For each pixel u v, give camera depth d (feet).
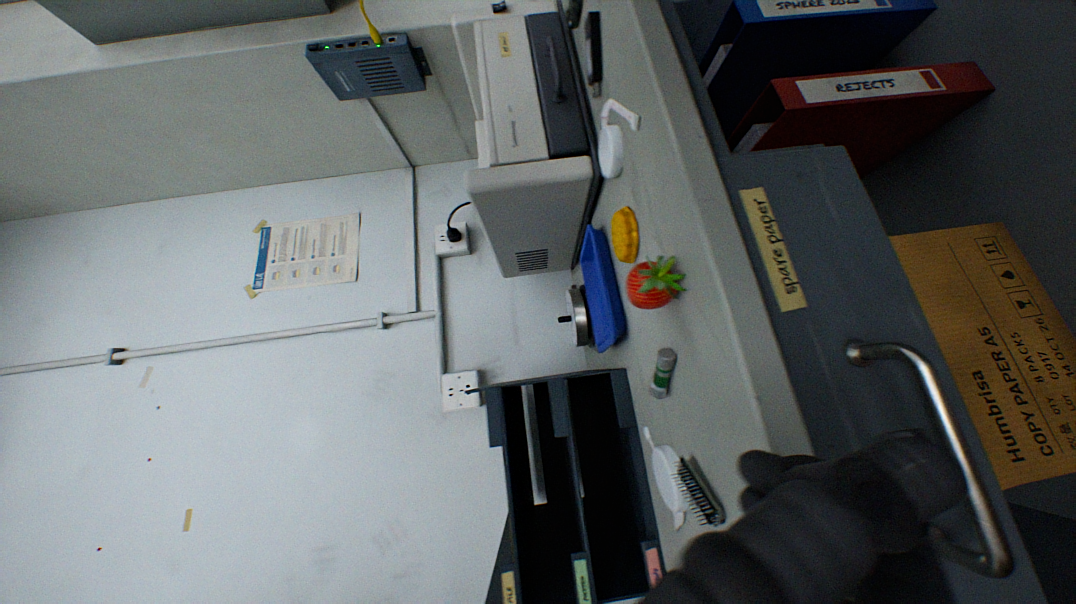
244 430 2.397
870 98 1.281
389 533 2.198
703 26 2.072
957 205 1.479
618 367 1.417
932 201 1.574
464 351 2.544
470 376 2.376
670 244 0.741
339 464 2.325
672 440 0.886
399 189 2.970
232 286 2.723
